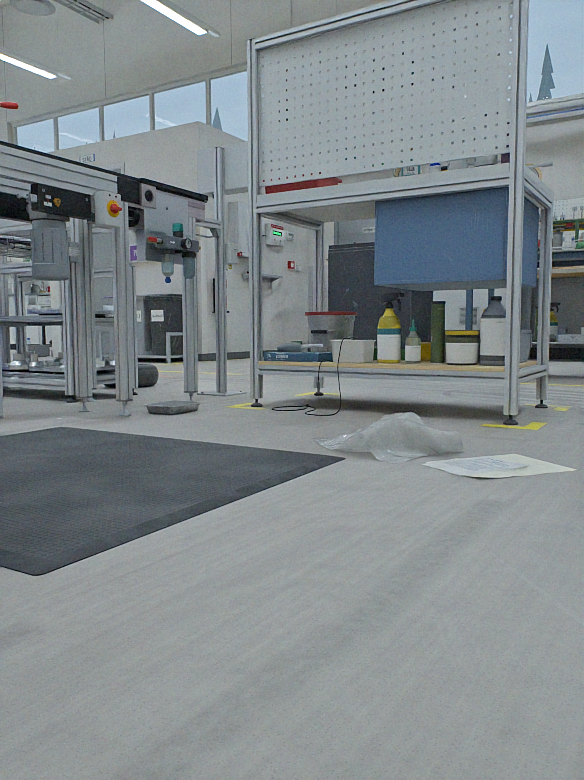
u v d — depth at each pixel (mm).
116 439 1916
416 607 779
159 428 2189
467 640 697
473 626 729
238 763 501
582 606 782
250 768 495
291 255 8155
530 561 932
